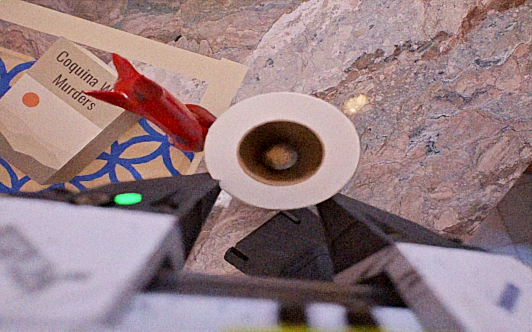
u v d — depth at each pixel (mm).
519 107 157
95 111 155
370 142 168
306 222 172
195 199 50
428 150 166
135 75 86
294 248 176
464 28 151
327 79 163
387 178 172
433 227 176
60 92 155
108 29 167
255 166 111
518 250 933
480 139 162
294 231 173
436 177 169
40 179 167
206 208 65
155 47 167
